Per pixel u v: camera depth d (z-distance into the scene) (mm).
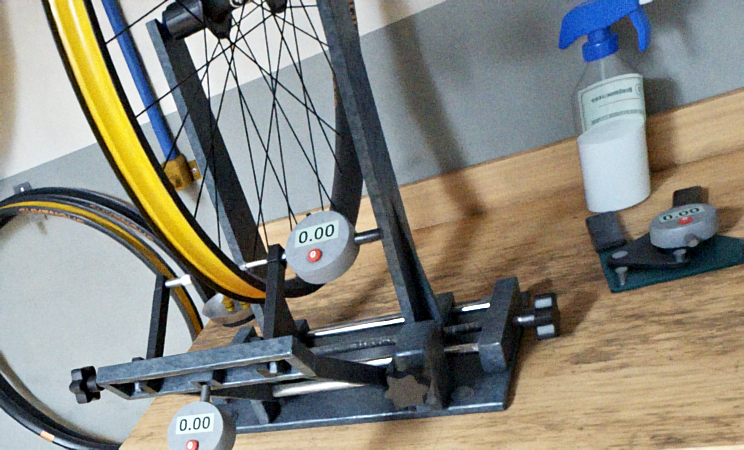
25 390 1906
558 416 744
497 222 1115
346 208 935
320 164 1237
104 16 1242
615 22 975
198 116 850
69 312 1676
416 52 1084
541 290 928
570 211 1049
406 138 1157
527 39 1022
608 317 832
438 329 806
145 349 1646
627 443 681
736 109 963
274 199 1307
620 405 721
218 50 1197
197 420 654
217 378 665
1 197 1561
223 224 895
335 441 866
